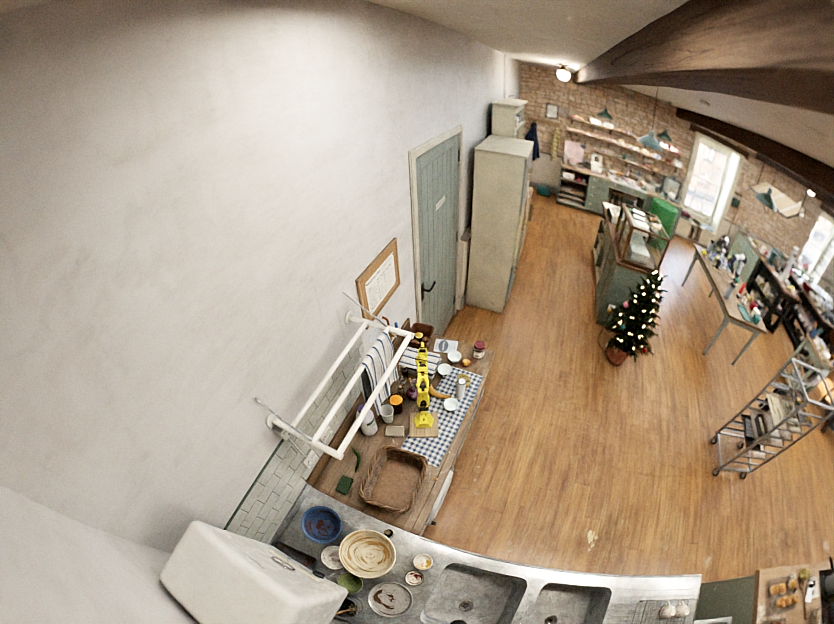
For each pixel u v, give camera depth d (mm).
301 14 575
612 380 2836
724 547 1153
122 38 209
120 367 476
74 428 338
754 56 129
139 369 532
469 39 1848
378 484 1477
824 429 1268
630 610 726
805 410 951
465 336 3406
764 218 3468
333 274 1279
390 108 1258
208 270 700
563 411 2661
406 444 1653
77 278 338
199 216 622
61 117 188
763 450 1309
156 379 587
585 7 570
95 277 383
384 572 1037
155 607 264
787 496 1105
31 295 235
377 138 1256
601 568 1501
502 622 929
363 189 1296
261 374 1000
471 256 3286
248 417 965
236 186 701
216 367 796
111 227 394
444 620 1022
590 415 2587
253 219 802
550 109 4992
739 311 2323
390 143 1371
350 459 1591
